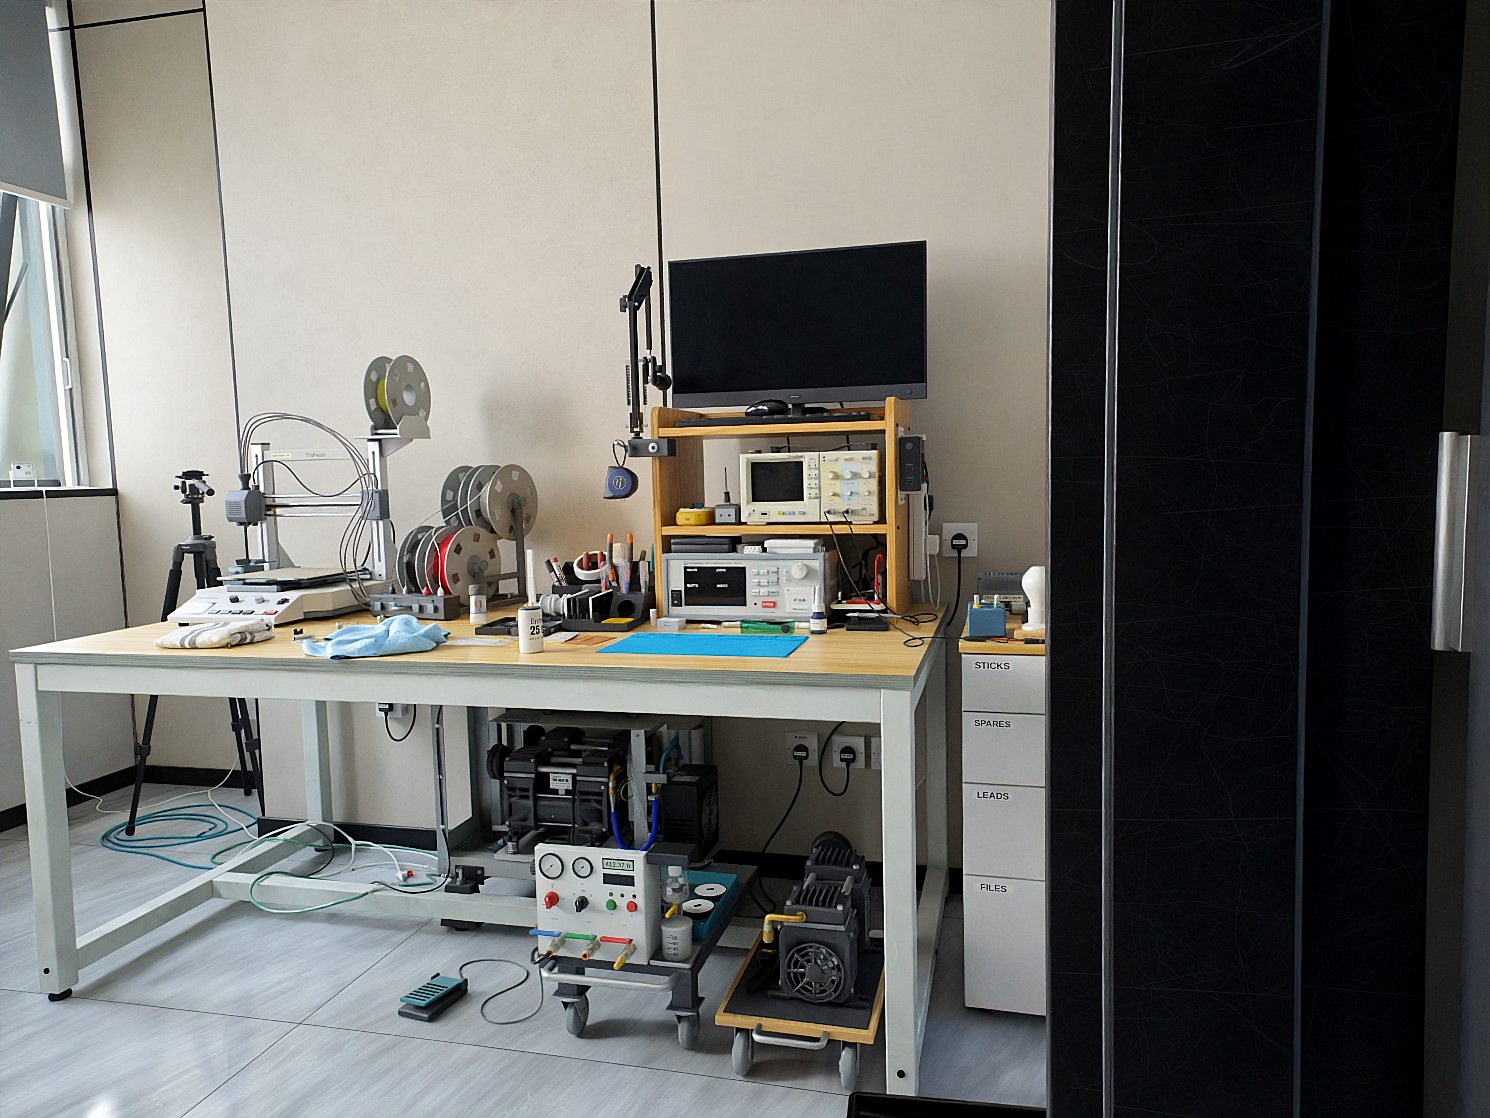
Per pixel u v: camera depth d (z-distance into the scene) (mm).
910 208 2502
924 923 2245
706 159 2620
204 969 2332
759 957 2022
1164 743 506
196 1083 1899
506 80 2738
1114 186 495
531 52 2713
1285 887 498
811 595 2191
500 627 2233
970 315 2489
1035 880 1969
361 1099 1831
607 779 2430
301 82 2894
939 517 2553
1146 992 519
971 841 1989
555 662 1856
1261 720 493
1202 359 485
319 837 2999
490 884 2753
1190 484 492
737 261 2430
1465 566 462
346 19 2840
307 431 2997
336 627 2310
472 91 2766
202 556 3272
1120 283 491
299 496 2699
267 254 2974
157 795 3623
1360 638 490
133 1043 2041
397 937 2457
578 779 2449
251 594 2476
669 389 2703
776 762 2723
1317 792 501
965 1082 1833
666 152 2645
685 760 2527
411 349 2886
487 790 2700
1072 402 513
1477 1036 460
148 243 3566
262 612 2378
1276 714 491
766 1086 1832
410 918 2559
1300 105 466
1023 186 2432
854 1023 1813
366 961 2342
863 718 1706
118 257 3602
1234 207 476
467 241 2811
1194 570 495
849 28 2501
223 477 3580
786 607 2208
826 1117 1744
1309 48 463
